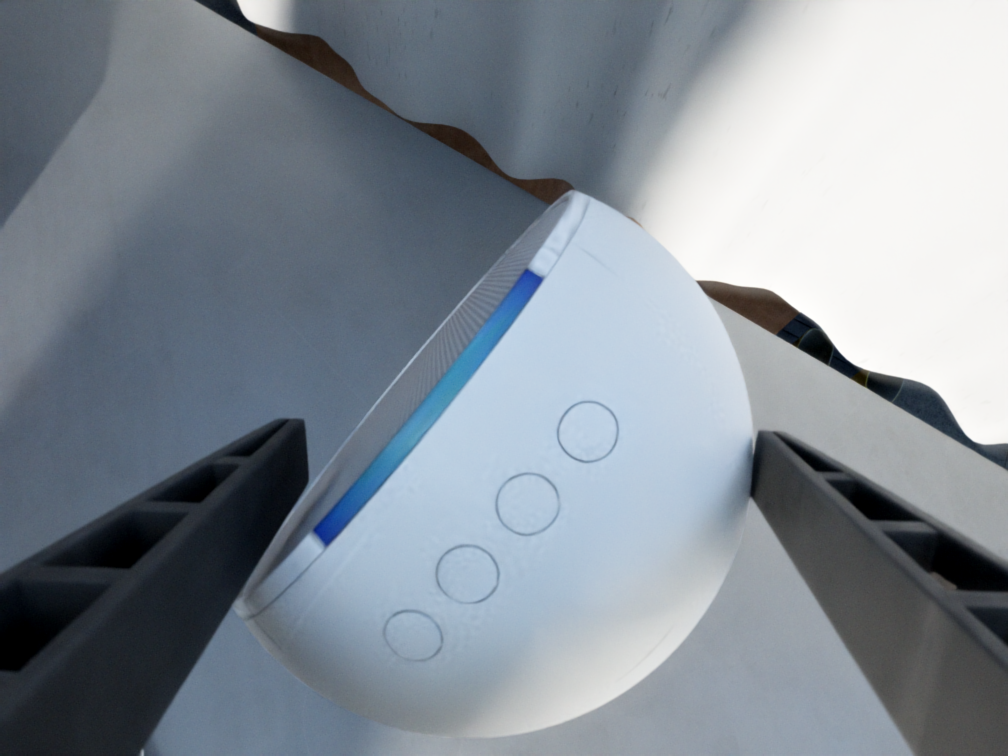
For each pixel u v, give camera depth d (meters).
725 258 0.541
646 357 0.086
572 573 0.080
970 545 0.069
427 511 0.077
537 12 0.443
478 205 0.572
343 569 0.080
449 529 0.077
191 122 0.567
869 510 0.083
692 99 0.466
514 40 0.474
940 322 0.481
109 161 0.540
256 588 0.088
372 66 0.574
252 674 0.407
